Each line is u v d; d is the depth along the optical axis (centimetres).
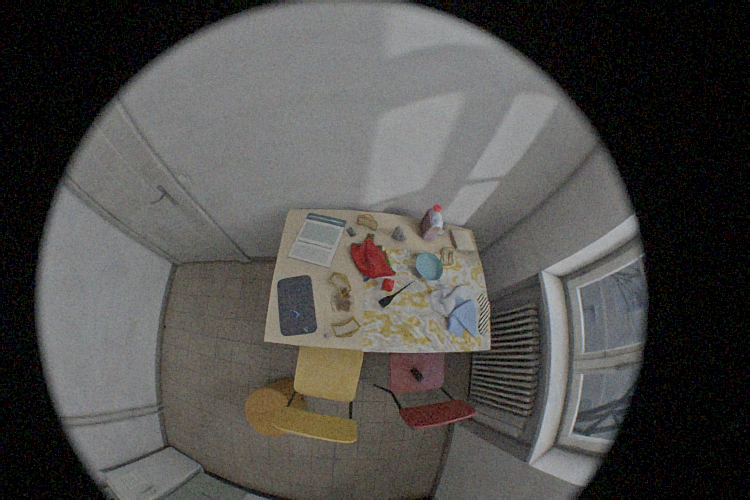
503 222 75.7
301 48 13.8
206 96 21.8
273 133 46.5
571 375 39.8
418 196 76.2
